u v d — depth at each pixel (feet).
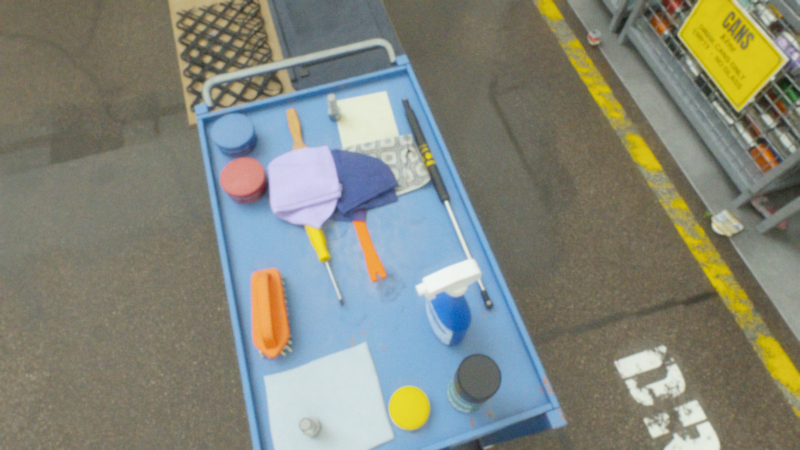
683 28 6.489
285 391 2.784
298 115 3.655
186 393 5.503
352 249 3.176
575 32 7.878
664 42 7.145
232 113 3.627
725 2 5.801
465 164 6.802
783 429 5.299
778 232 6.310
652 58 7.149
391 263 3.131
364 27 4.570
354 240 3.204
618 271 6.095
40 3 8.251
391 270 3.110
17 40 7.885
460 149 6.912
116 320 5.875
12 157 6.908
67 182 6.723
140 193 6.639
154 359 5.670
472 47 7.758
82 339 5.780
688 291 5.976
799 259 6.147
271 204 3.230
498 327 2.945
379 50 4.471
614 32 7.869
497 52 7.707
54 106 7.299
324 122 3.625
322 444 2.664
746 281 6.026
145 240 6.332
